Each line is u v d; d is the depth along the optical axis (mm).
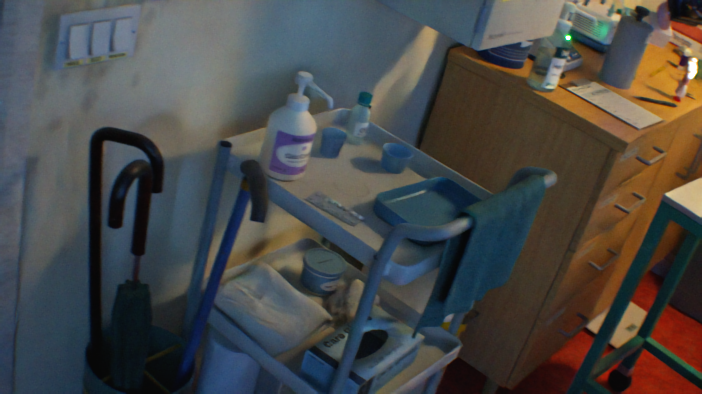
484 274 1455
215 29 1460
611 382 2571
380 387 1602
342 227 1385
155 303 1713
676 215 1970
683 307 3053
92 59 1269
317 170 1584
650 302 3074
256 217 1307
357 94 1908
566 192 2000
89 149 1303
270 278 1744
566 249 2034
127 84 1365
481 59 2072
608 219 2130
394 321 1688
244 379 1725
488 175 2116
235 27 1496
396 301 1822
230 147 1476
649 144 2092
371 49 1861
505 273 1528
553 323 2220
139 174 1222
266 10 1536
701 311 3013
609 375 2572
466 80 2089
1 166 1223
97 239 1379
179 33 1399
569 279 2117
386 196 1532
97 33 1247
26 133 1230
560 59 1948
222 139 1529
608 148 1910
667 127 2087
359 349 1686
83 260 1486
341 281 1868
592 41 2417
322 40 1711
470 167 2142
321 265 1789
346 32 1759
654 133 2011
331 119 1762
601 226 2108
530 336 2152
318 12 1655
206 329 1907
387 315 1699
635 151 2014
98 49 1257
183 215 1646
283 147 1486
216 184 1505
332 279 1786
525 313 2145
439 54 2101
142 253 1328
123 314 1371
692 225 1946
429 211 1555
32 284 1414
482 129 2096
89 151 1305
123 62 1335
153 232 1601
